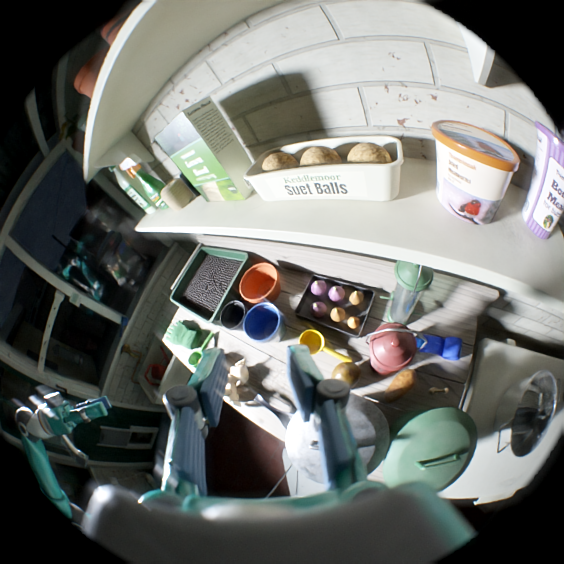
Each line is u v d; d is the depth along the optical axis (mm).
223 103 256
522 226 97
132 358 1172
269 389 556
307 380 81
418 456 186
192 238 1073
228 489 1012
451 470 134
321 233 212
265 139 318
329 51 119
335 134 254
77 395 729
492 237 119
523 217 96
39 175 330
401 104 152
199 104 184
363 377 470
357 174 177
